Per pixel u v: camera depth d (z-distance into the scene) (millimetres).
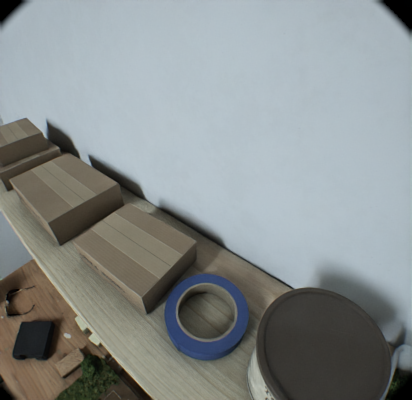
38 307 1028
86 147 591
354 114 198
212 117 299
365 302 290
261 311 333
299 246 316
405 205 206
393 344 289
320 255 301
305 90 215
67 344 913
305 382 172
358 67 177
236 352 290
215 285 337
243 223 364
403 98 167
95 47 371
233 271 384
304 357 187
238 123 280
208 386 259
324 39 182
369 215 234
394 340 285
